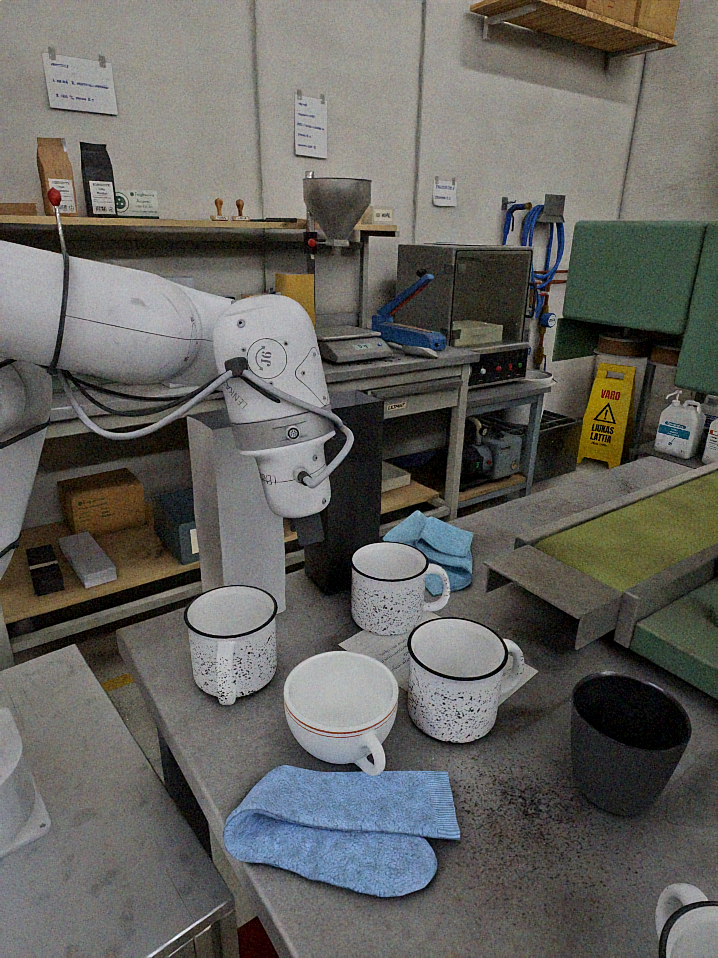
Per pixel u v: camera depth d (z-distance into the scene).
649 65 3.447
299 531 0.468
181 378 0.502
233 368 0.416
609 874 0.446
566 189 3.436
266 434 0.436
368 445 0.730
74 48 1.957
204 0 2.123
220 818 0.483
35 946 0.508
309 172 2.172
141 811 0.627
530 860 0.455
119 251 2.221
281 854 0.445
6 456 0.567
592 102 3.338
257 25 2.227
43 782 0.657
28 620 2.130
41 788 0.650
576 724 0.482
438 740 0.560
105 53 2.008
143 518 2.332
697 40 3.227
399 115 2.693
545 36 3.014
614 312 0.614
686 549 0.752
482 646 0.594
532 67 3.028
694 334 0.555
